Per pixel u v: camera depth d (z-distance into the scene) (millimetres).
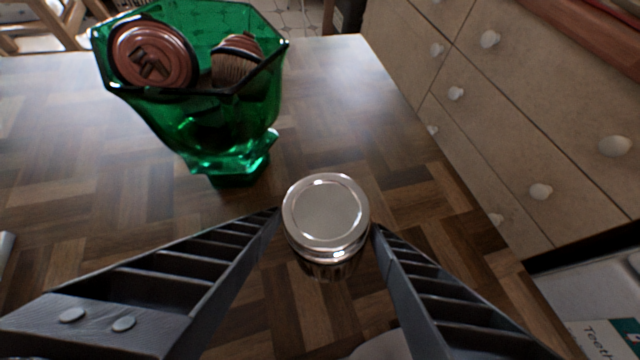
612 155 434
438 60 807
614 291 428
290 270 334
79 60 521
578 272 475
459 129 784
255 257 121
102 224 343
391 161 454
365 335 301
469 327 78
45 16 765
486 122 688
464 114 753
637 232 834
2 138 401
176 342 57
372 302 322
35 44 1114
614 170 459
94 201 359
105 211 353
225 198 382
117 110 457
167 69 195
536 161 585
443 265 358
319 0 2413
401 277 107
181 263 92
